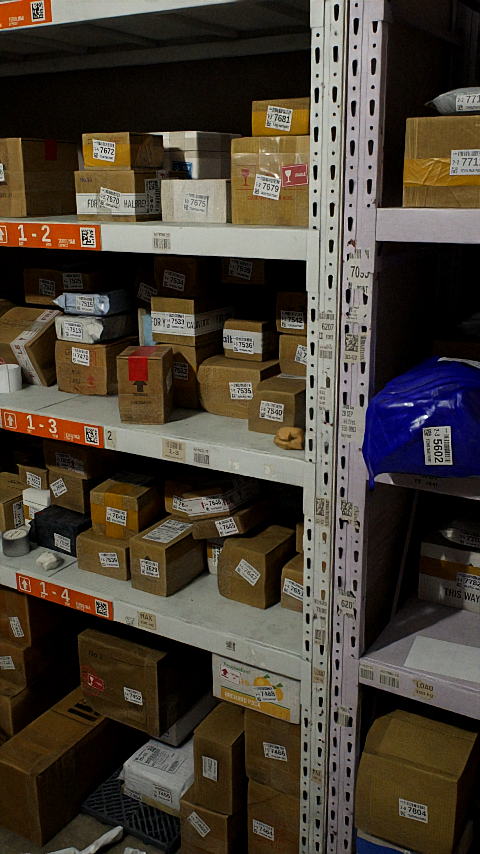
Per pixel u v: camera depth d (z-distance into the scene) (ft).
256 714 6.302
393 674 5.445
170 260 6.407
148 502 7.021
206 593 6.720
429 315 6.554
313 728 5.913
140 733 8.079
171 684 7.292
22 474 8.026
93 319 6.793
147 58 7.322
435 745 5.582
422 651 5.640
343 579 5.454
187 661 7.487
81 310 6.909
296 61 6.812
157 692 7.116
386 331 5.754
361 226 4.777
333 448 5.254
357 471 5.186
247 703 6.270
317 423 5.258
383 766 5.468
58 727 7.409
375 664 5.500
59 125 8.201
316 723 5.881
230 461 5.674
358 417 5.093
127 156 5.915
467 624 5.977
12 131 8.524
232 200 5.530
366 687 6.485
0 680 7.805
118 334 7.075
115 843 7.035
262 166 5.351
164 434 5.968
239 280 6.289
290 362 6.246
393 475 5.075
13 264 8.993
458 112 4.577
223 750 6.384
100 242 5.741
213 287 6.577
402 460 4.674
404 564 6.497
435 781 5.284
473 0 5.683
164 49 7.214
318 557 5.516
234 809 6.547
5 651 7.659
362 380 5.017
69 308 6.987
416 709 5.939
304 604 5.667
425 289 6.374
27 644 7.594
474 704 5.198
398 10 4.911
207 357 6.608
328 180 4.802
